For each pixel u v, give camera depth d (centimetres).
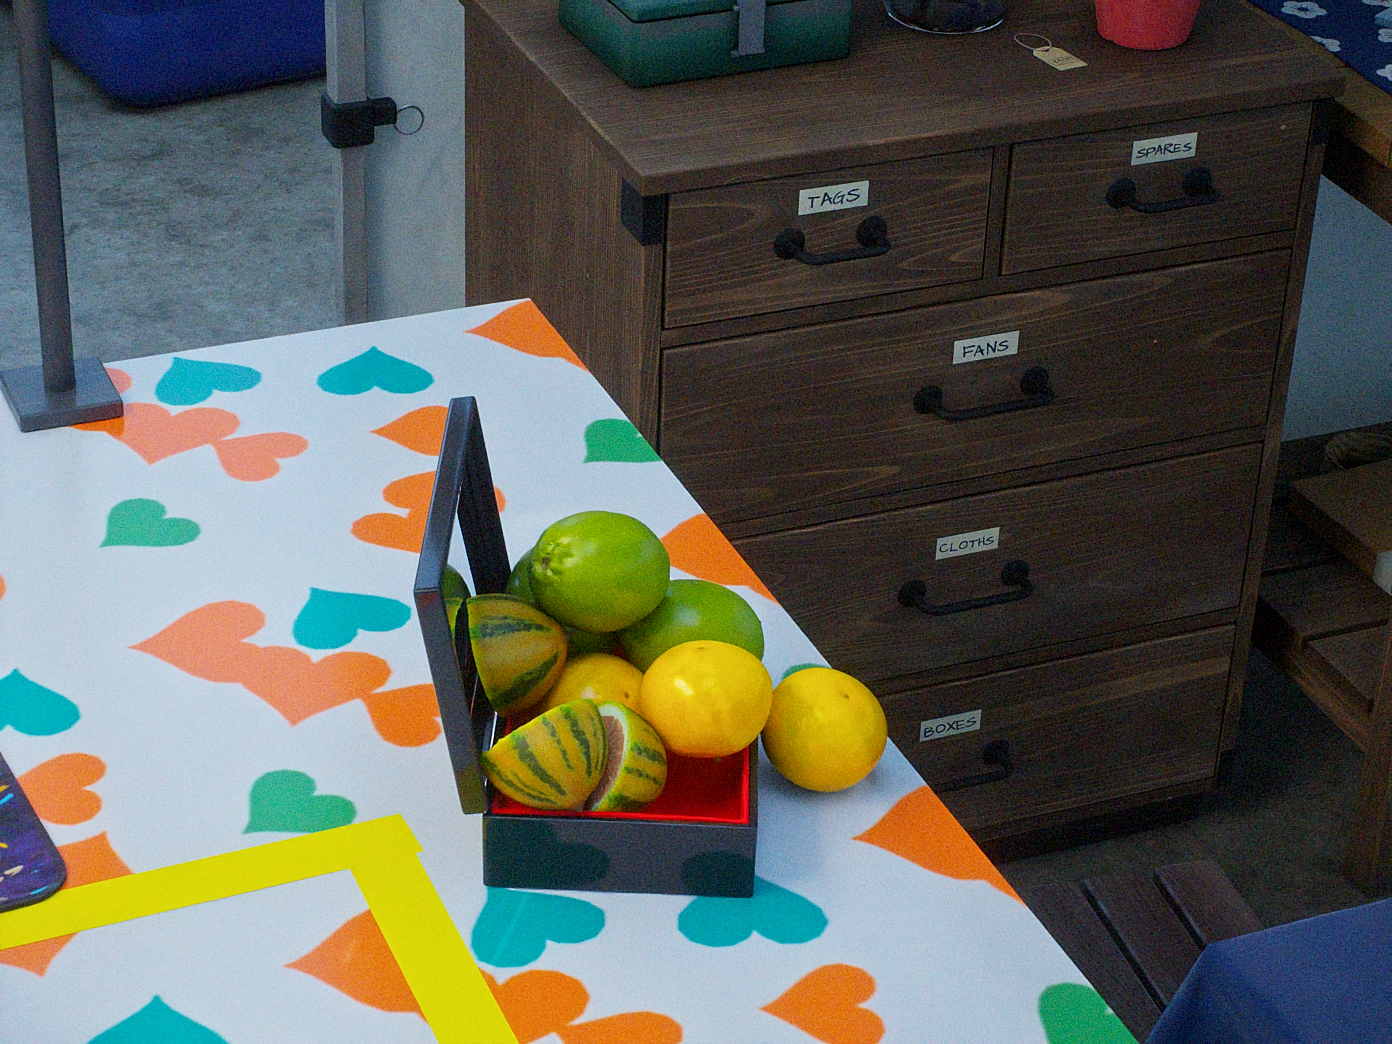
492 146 280.4
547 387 191.5
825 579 274.1
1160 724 298.8
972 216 260.8
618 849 147.8
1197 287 273.8
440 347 195.4
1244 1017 180.0
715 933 146.9
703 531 177.7
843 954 145.9
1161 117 262.4
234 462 182.5
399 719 160.9
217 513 177.6
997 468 275.3
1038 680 289.8
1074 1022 142.3
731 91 260.4
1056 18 276.5
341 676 164.0
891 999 143.2
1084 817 301.5
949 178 258.0
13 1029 139.5
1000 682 288.1
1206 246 272.3
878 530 273.7
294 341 195.4
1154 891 235.2
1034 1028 141.8
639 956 145.2
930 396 268.2
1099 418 277.0
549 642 151.6
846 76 263.9
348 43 286.8
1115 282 270.1
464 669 150.3
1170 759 301.6
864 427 267.5
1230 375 280.3
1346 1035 175.8
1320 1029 176.2
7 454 182.4
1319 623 305.2
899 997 143.4
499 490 180.8
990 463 274.8
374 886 149.0
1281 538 318.7
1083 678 291.9
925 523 275.3
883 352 264.3
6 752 157.3
